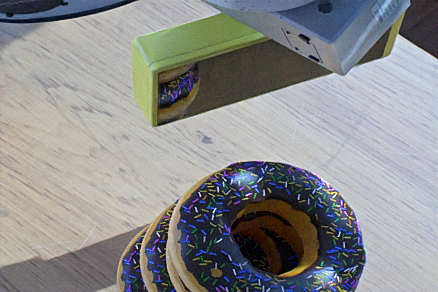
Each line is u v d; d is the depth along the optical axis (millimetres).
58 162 876
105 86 912
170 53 659
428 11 1290
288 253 712
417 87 909
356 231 661
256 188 654
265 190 656
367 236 843
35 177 870
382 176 868
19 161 877
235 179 651
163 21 944
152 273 692
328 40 569
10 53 928
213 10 950
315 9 575
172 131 890
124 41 934
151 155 879
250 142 884
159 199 859
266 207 665
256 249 742
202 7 951
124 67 921
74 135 888
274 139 886
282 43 639
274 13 579
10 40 935
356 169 872
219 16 677
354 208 855
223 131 890
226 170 657
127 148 882
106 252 837
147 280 695
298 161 876
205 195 643
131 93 908
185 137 887
